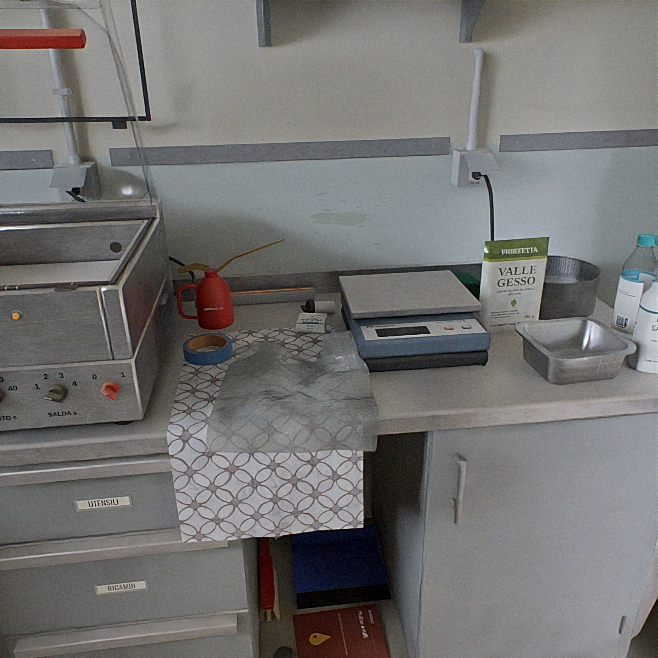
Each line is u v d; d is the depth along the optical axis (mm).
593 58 1381
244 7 1258
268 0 1255
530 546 1199
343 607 1521
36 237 1202
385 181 1442
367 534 1725
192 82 1305
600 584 1268
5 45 940
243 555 1125
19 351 895
